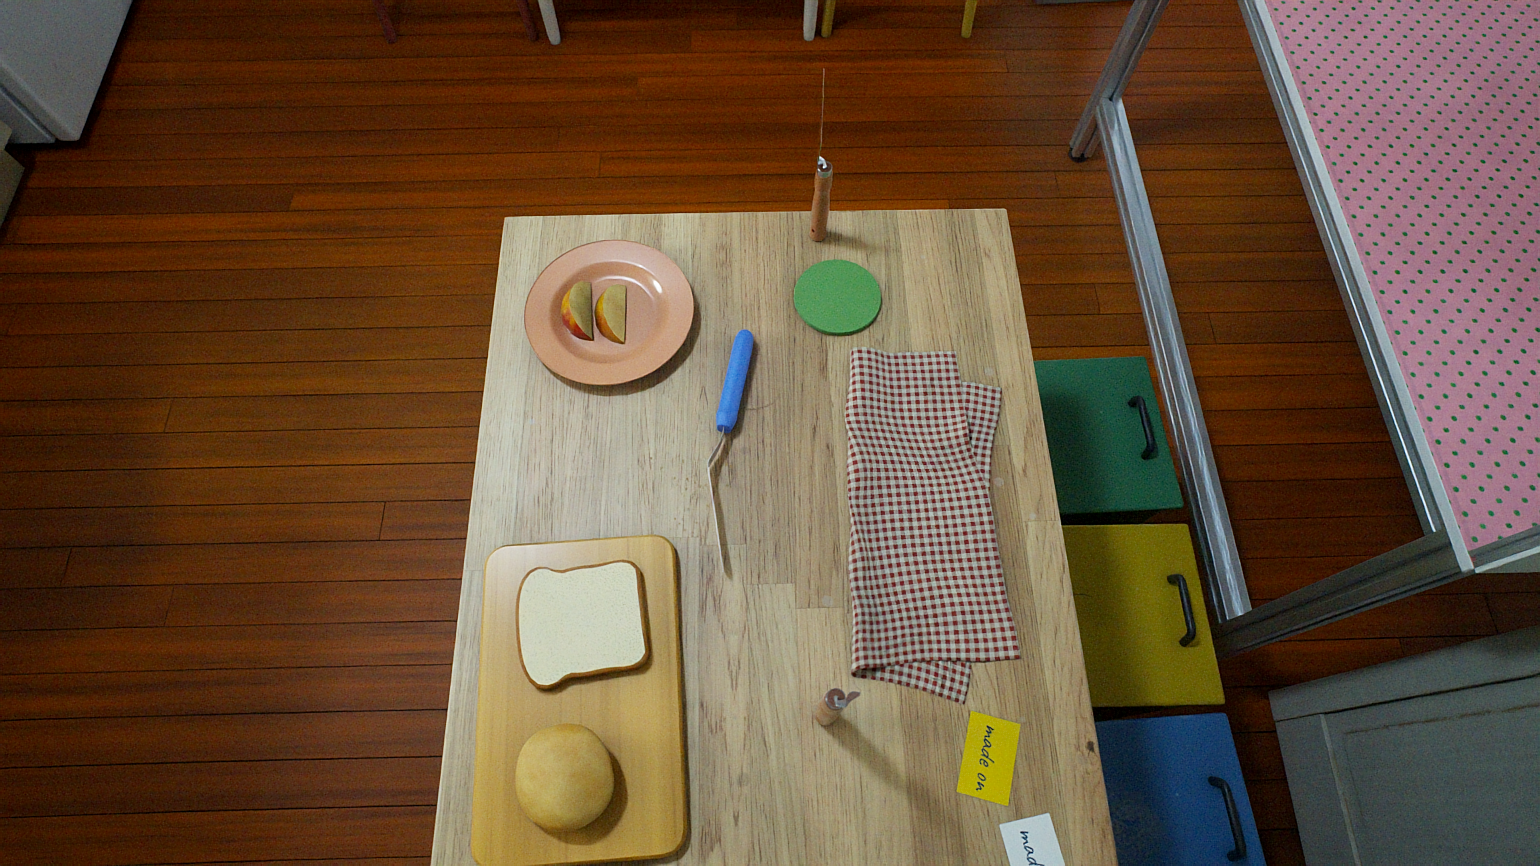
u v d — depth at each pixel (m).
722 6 2.432
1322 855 1.500
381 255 2.078
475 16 2.408
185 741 1.625
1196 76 2.343
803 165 2.202
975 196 2.167
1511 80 1.291
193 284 2.040
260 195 2.148
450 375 1.948
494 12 2.415
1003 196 2.168
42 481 1.835
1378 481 1.865
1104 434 1.362
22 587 1.741
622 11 2.420
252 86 2.296
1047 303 2.041
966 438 0.895
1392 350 1.101
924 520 0.867
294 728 1.637
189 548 1.778
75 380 1.933
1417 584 1.094
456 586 1.752
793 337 0.953
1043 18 2.426
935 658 0.811
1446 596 1.763
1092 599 1.254
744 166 2.198
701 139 2.233
